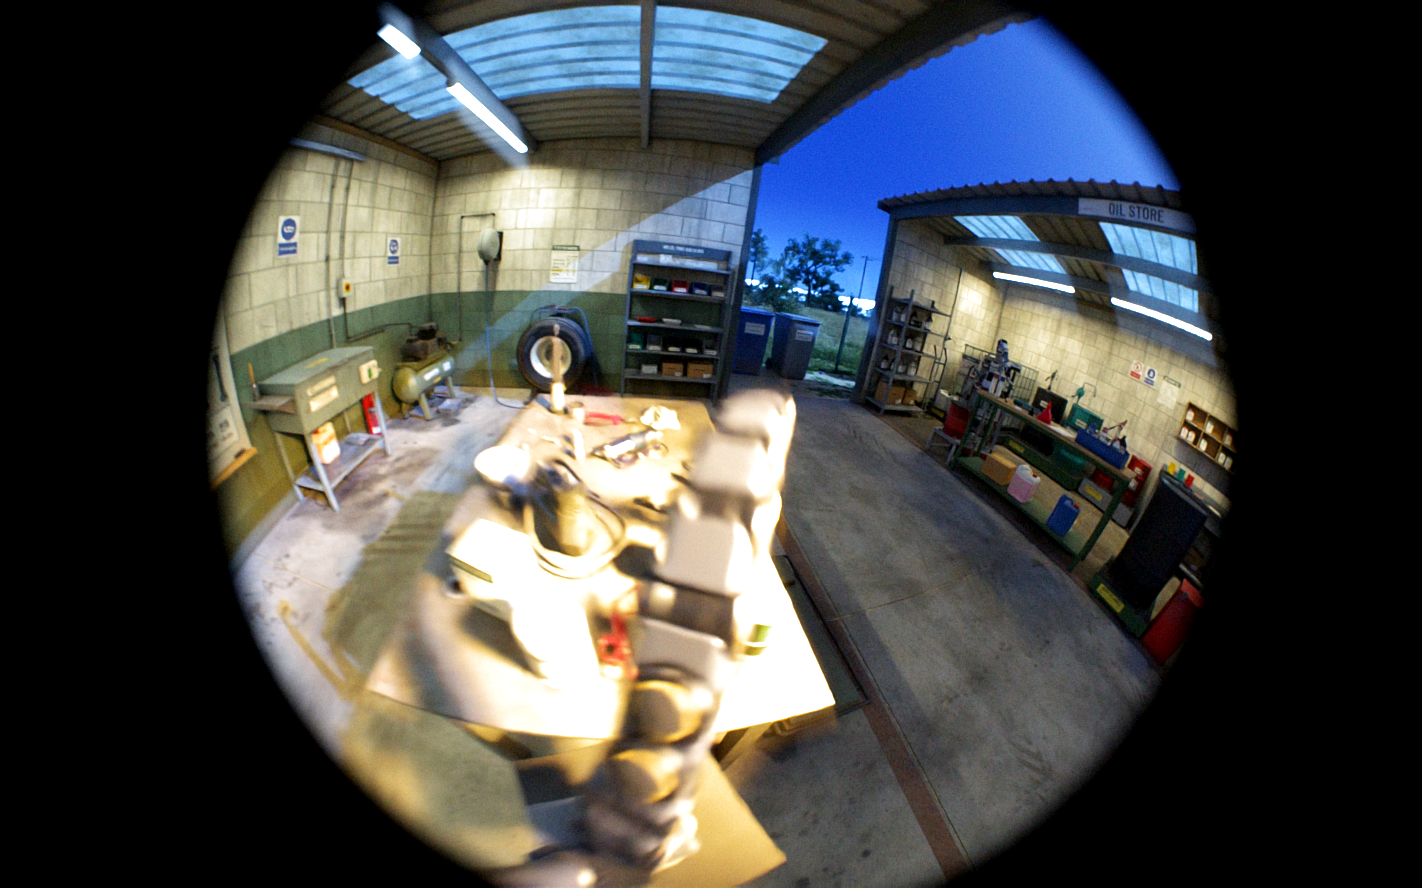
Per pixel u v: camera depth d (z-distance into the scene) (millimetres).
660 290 3165
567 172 2651
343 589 824
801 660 456
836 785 675
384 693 215
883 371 4373
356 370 1384
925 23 605
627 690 144
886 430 3942
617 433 1096
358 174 1131
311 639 511
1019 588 1542
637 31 1011
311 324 1149
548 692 338
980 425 3149
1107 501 2420
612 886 104
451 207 2438
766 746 834
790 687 409
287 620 475
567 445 972
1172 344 1617
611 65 1337
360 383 1440
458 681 297
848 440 3474
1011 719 757
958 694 960
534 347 2963
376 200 1474
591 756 360
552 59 1135
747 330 4962
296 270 873
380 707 506
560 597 370
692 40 1135
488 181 2449
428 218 2341
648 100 1750
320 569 820
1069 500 1885
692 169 2918
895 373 4427
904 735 831
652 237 3160
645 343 3626
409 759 405
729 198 3129
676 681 142
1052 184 1430
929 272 4137
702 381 3638
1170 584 1090
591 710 332
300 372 951
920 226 3810
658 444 991
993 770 563
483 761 548
